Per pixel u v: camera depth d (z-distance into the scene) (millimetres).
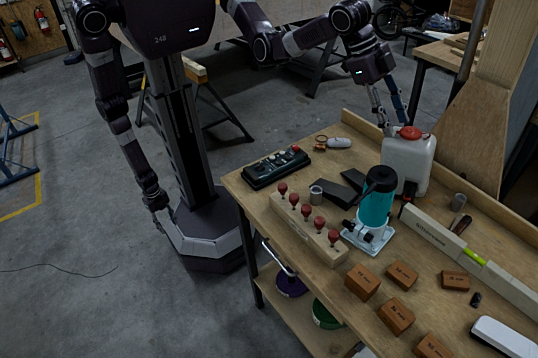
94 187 2117
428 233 680
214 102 2977
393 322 520
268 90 3118
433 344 485
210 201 1618
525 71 631
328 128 1061
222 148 2402
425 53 1461
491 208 716
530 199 1562
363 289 568
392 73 3379
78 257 1656
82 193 2073
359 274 591
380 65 614
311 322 1077
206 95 3101
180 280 1550
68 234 1788
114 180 2168
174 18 849
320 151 965
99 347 1266
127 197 2029
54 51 4664
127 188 2098
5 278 1533
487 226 707
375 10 4646
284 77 3345
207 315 1403
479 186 772
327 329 1047
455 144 789
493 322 497
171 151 1325
